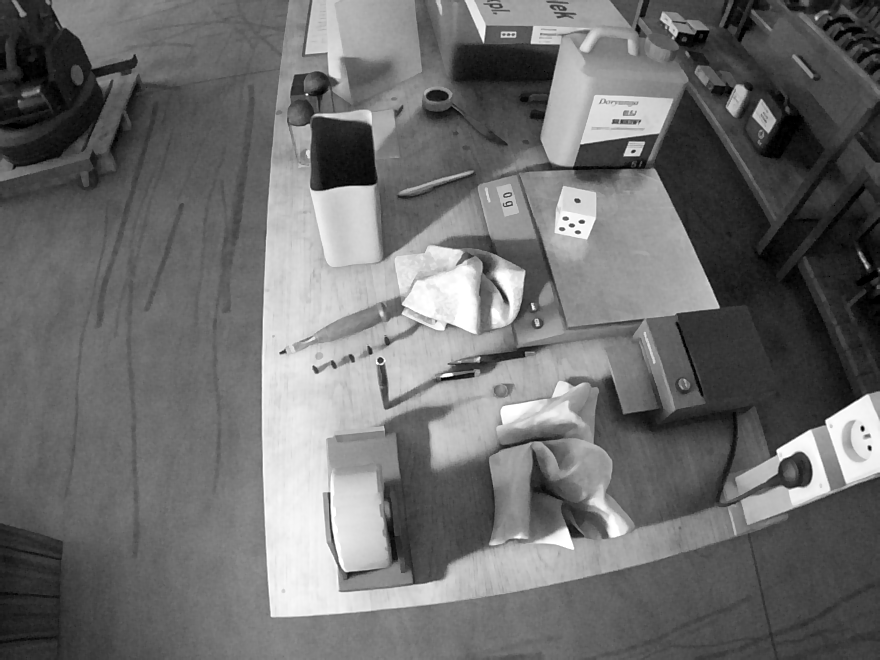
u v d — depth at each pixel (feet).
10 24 5.095
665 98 2.454
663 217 2.678
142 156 7.010
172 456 4.939
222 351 5.513
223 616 4.223
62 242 6.248
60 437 4.961
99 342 5.531
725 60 7.582
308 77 2.812
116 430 5.039
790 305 5.938
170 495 4.747
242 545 4.557
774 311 5.886
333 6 2.768
